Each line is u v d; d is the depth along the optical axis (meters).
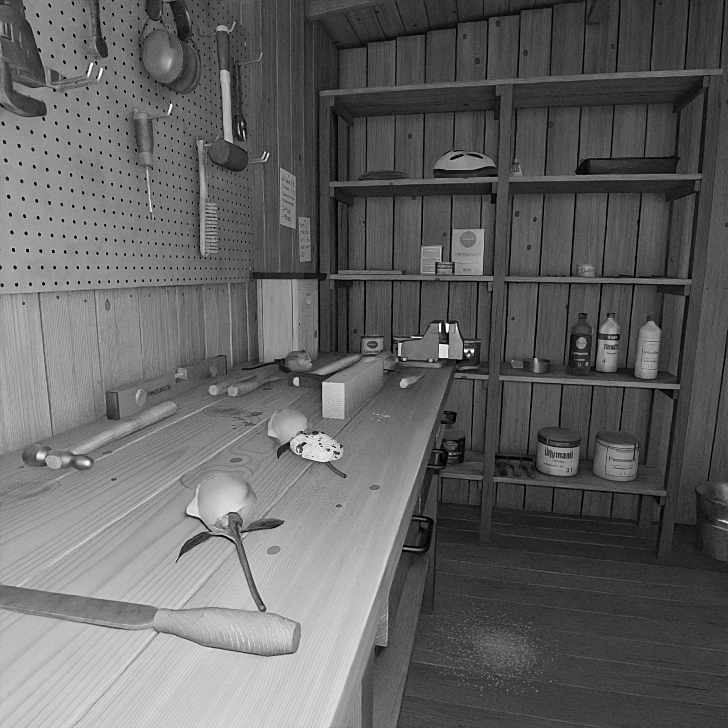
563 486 2.145
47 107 0.793
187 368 1.192
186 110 1.168
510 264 2.361
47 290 0.817
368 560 0.499
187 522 0.570
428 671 1.511
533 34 2.176
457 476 2.243
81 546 0.516
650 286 2.241
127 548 0.514
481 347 2.454
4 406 0.775
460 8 2.119
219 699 0.331
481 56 2.238
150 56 0.982
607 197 2.223
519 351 2.417
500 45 2.213
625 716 1.341
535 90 1.998
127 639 0.385
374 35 2.284
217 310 1.405
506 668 1.521
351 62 2.367
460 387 2.509
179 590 0.447
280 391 1.200
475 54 2.242
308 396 1.154
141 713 0.318
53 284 0.828
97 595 0.437
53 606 0.405
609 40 2.115
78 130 0.859
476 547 2.212
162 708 0.322
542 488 2.501
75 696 0.329
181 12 1.055
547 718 1.341
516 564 2.080
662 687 1.436
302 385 1.242
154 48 0.977
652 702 1.384
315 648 0.379
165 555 0.503
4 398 0.774
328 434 0.886
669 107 2.107
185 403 1.084
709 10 2.012
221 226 1.356
